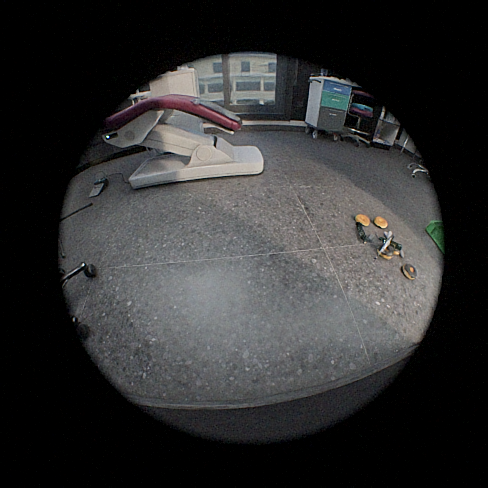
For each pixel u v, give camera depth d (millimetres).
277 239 846
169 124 1172
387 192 1234
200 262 754
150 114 855
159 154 1784
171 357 492
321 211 1002
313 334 549
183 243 829
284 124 2351
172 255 779
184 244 824
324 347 516
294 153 1681
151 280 687
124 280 680
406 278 678
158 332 545
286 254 784
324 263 749
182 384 438
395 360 377
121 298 621
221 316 597
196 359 494
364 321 565
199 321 582
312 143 2005
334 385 360
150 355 488
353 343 515
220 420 232
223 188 1168
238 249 803
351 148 2035
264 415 245
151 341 521
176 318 584
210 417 254
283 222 929
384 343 499
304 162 1517
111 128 873
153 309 602
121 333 525
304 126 2377
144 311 593
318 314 597
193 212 991
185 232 880
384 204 1100
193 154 1153
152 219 959
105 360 449
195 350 514
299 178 1282
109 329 528
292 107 2146
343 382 362
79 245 823
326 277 701
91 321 537
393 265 733
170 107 836
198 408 329
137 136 941
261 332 560
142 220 956
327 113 1832
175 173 1184
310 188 1183
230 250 799
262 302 633
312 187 1194
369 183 1313
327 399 265
